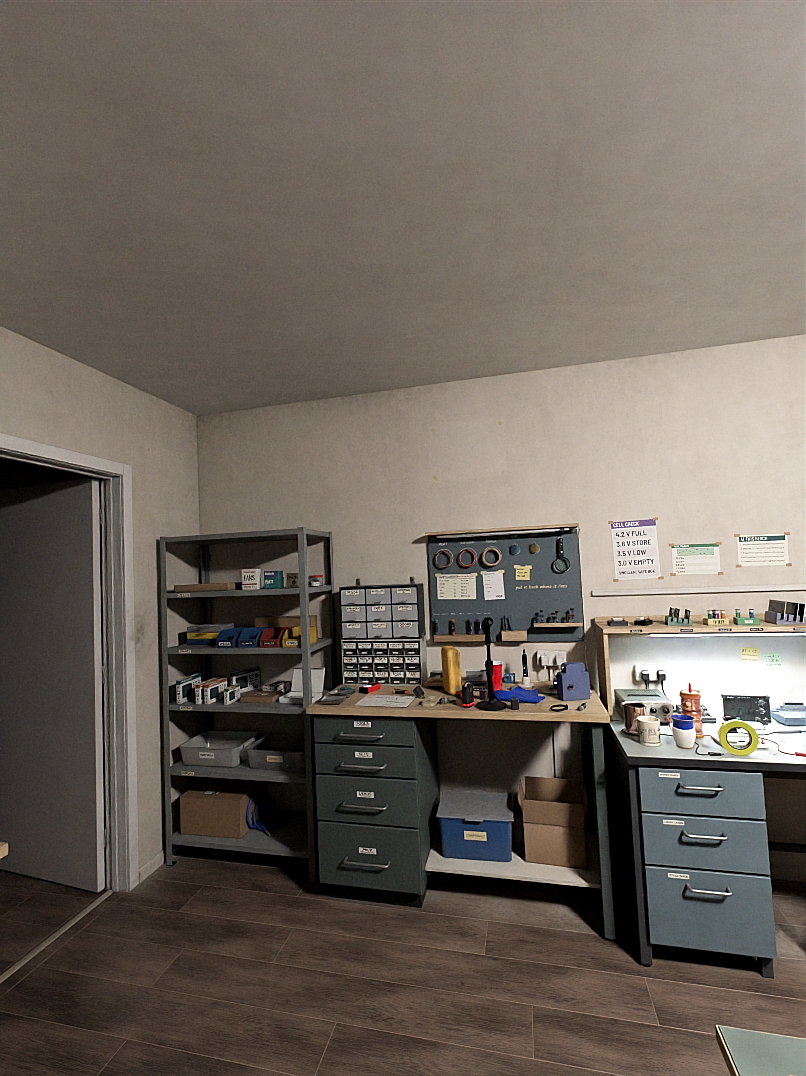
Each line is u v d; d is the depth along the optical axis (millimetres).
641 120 1181
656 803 1848
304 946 2030
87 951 2055
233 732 2933
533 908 2194
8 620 2709
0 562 2746
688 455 2487
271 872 2545
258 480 3062
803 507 2359
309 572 2957
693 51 1025
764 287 1949
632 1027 1617
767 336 2391
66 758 2526
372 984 1829
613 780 2440
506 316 2087
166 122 1132
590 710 2053
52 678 2579
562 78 1070
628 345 2423
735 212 1513
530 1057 1534
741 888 1772
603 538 2569
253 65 1014
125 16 916
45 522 2634
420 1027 1650
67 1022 1727
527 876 2136
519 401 2698
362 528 2887
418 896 2232
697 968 1837
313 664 2929
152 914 2265
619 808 2315
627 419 2562
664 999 1714
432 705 2220
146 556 2689
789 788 2329
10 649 2696
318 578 2942
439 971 1875
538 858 2222
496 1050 1560
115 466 2497
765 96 1133
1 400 1971
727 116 1181
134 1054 1600
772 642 2369
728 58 1043
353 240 1565
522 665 2642
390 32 963
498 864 2231
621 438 2566
